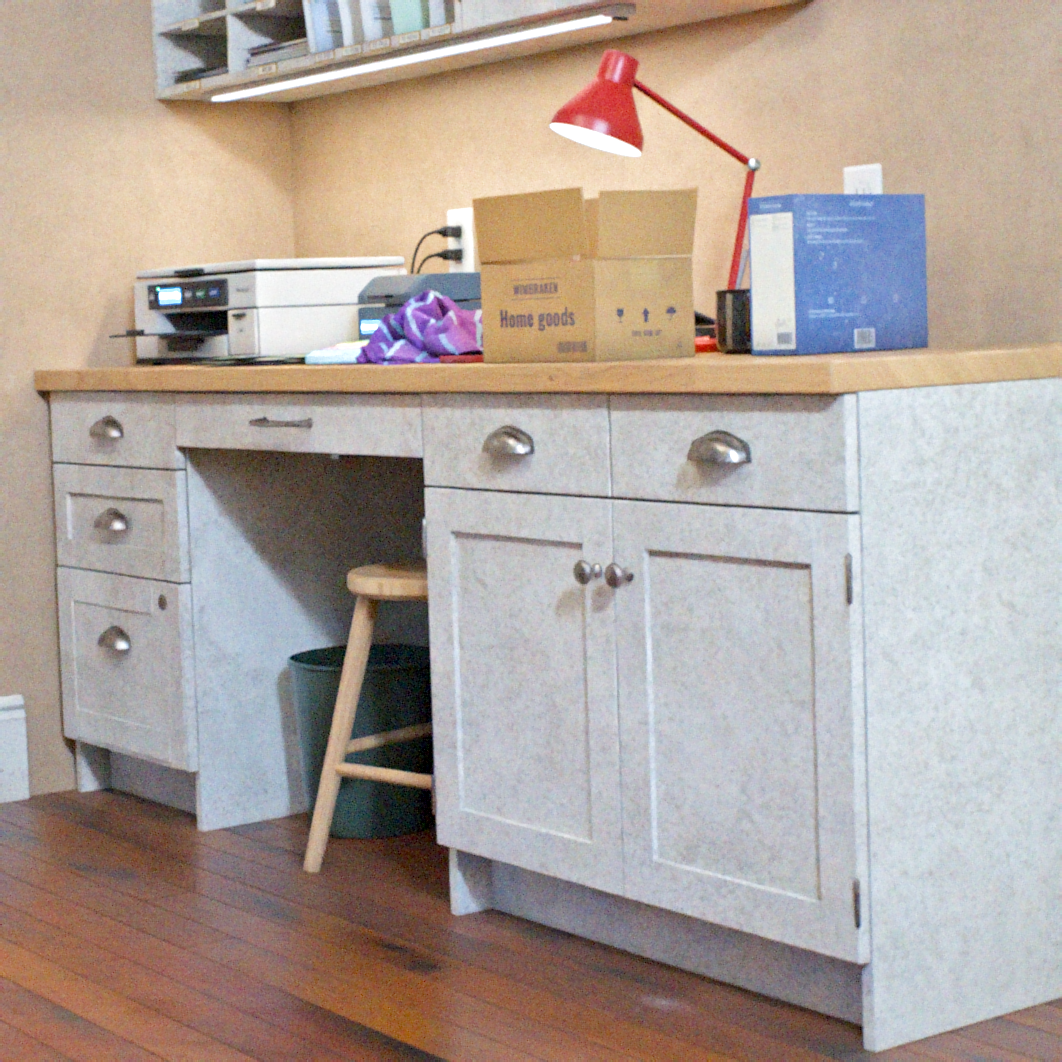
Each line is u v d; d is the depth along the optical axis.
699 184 3.452
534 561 2.970
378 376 3.193
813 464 2.526
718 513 2.660
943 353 2.567
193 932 3.158
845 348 2.785
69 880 3.489
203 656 3.780
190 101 4.285
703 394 2.669
